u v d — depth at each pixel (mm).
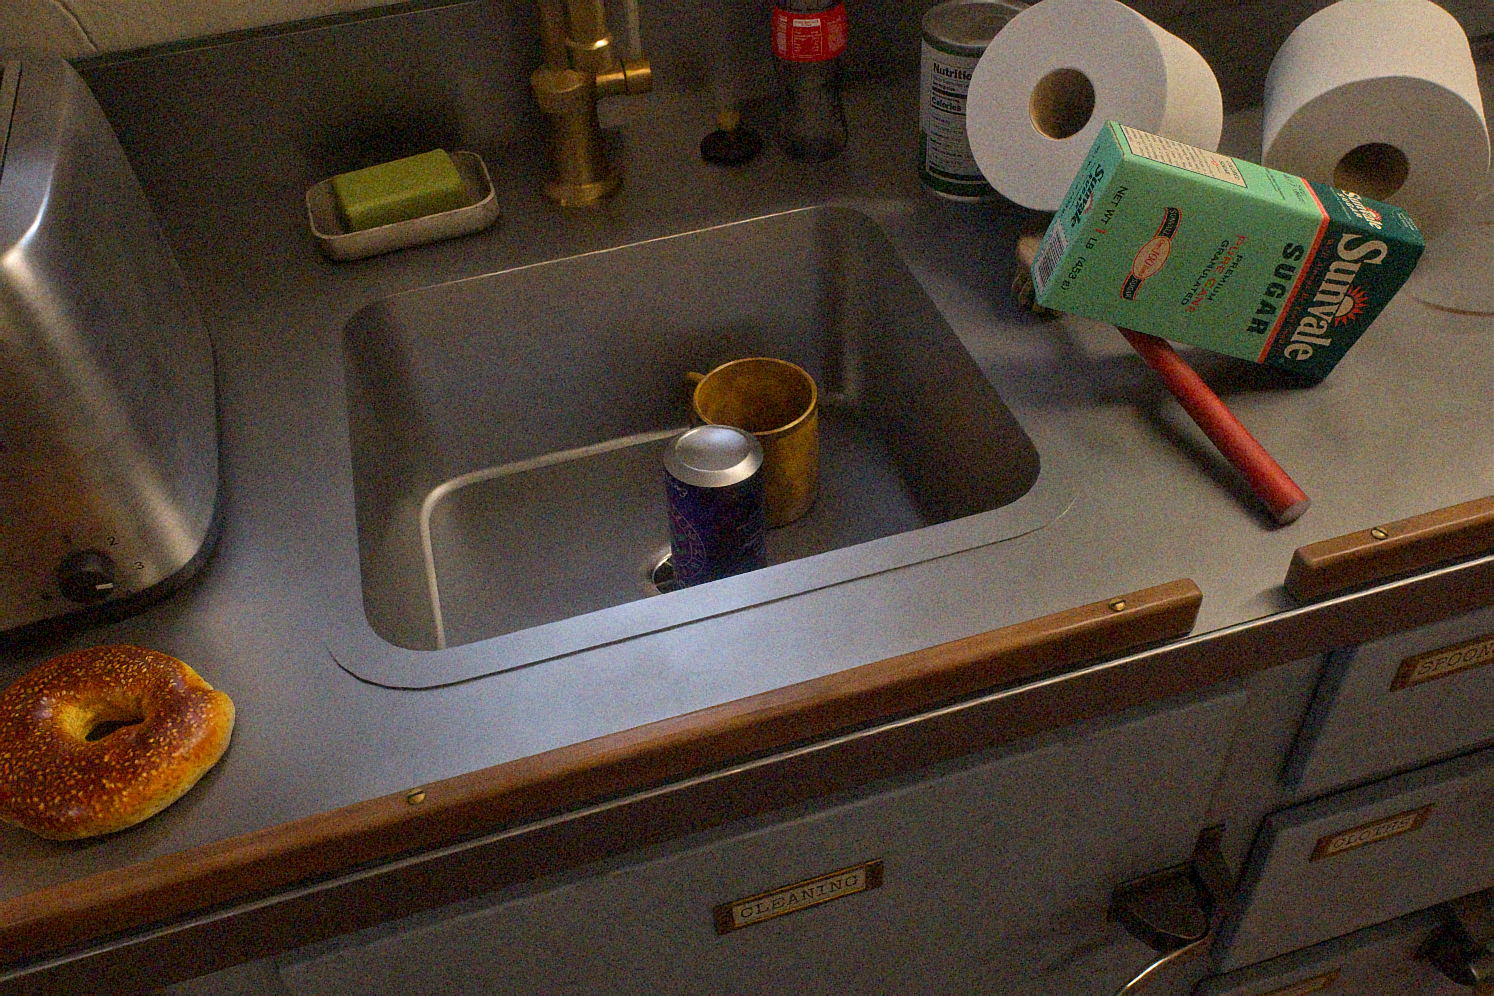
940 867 683
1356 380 686
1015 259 793
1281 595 579
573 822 520
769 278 879
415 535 849
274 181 916
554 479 907
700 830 551
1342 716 698
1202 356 710
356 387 776
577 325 860
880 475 887
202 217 899
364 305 801
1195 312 652
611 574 834
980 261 794
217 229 886
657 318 874
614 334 872
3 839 529
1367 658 662
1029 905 745
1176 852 753
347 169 925
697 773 530
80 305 537
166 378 615
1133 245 622
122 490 575
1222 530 612
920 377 809
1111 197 605
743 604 595
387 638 643
